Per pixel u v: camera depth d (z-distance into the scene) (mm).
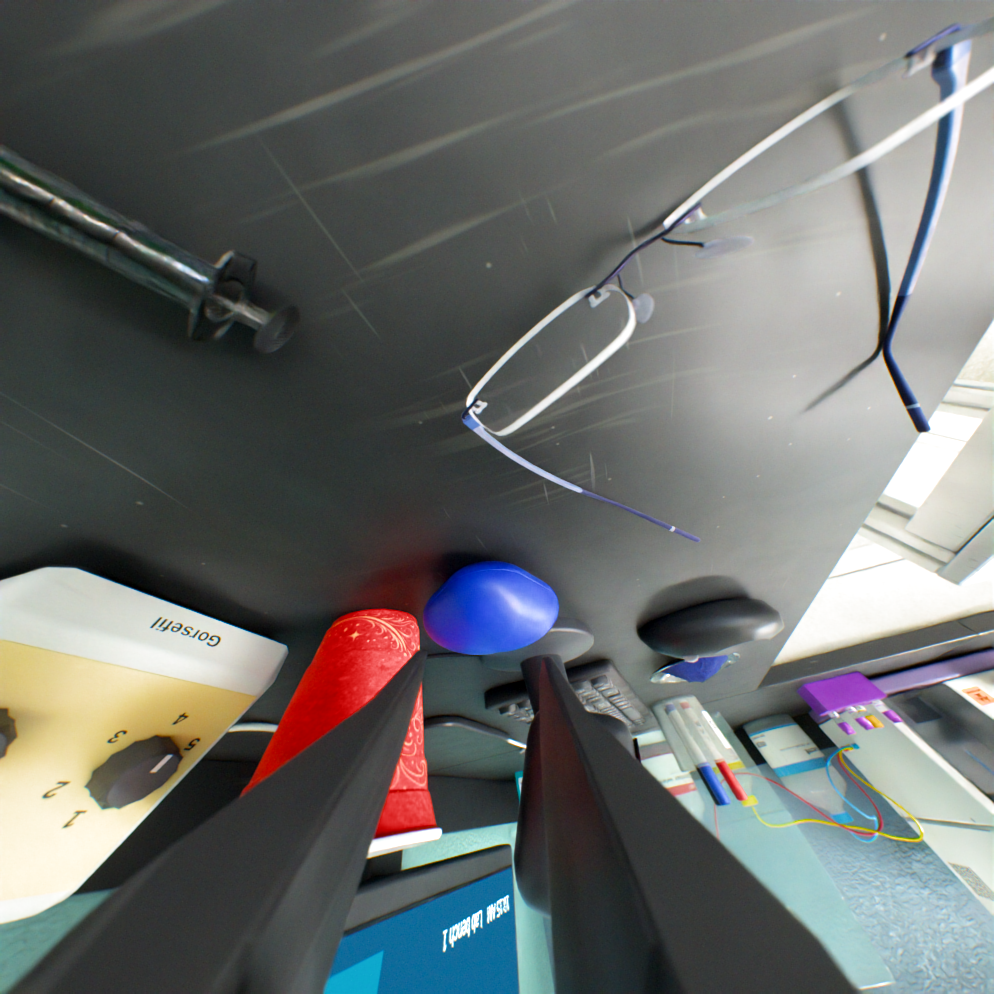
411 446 117
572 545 176
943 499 241
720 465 151
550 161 73
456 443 120
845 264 99
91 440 98
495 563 154
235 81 59
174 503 118
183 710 139
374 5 56
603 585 212
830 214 89
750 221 87
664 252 89
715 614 246
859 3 65
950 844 583
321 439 110
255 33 56
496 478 134
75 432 96
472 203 76
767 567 234
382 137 67
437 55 61
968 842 539
